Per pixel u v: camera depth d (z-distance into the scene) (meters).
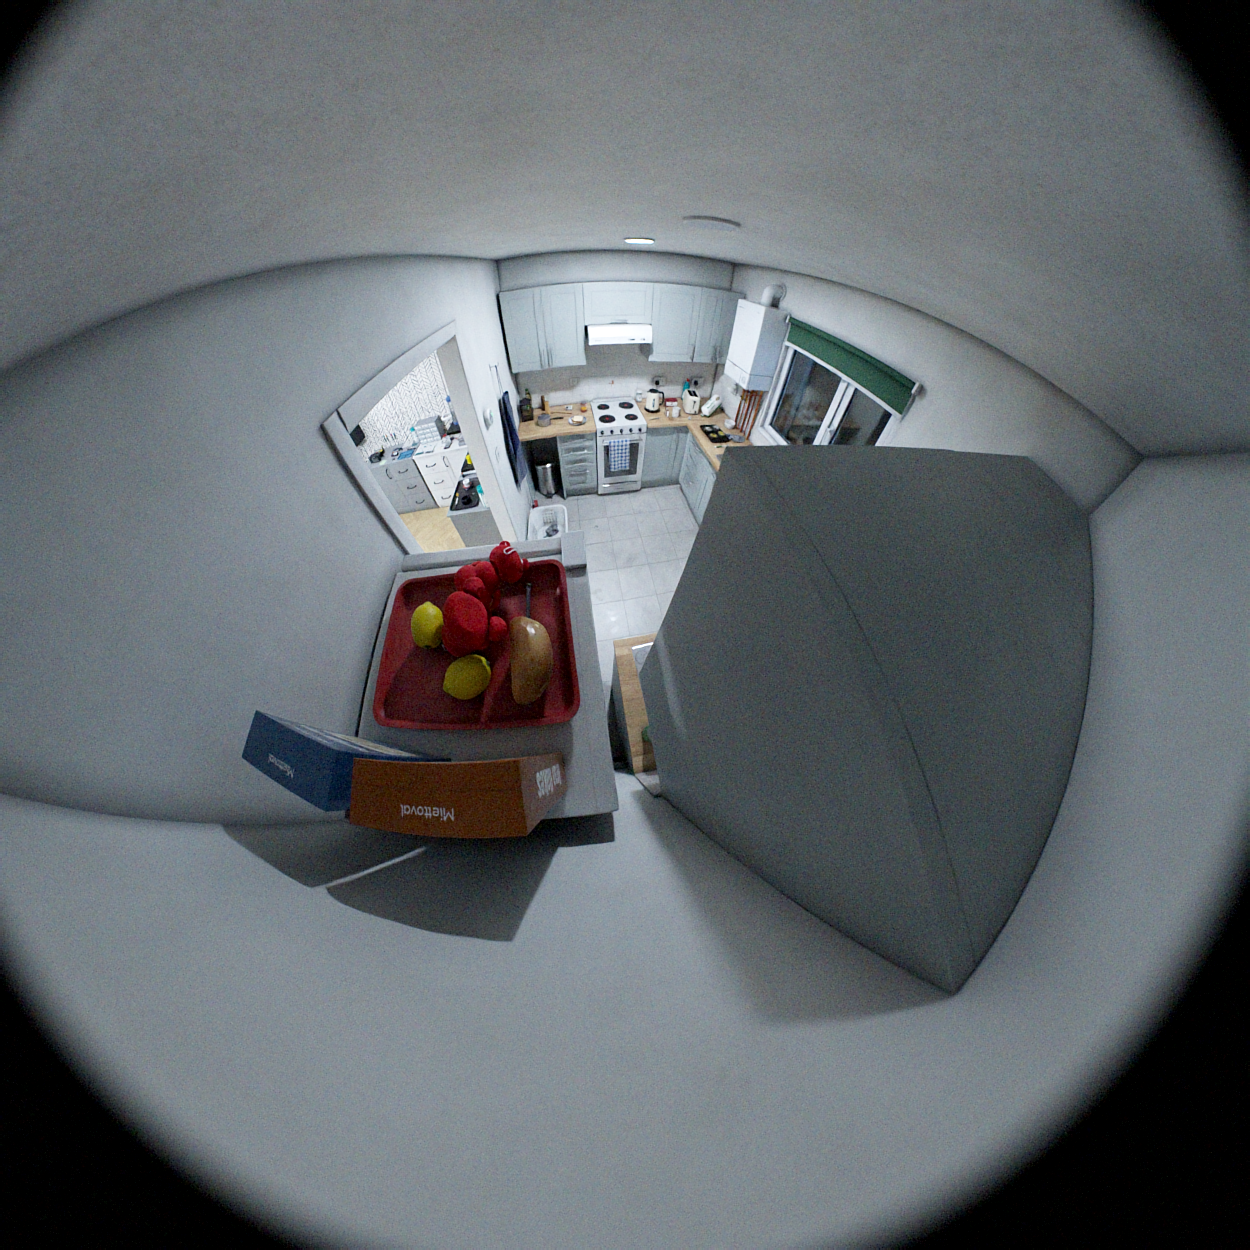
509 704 0.434
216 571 0.175
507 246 1.105
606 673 2.037
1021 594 0.083
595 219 0.662
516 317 2.019
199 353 0.125
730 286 2.205
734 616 0.212
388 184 0.174
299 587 0.330
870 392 1.106
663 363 2.802
